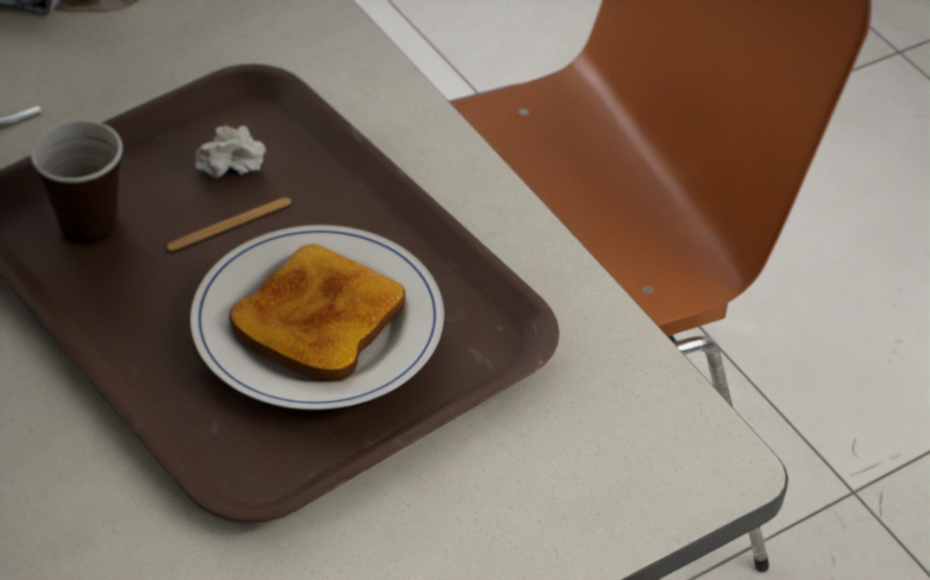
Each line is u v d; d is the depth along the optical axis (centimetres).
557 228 140.9
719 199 180.5
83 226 133.8
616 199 186.8
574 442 128.0
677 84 183.2
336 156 143.5
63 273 133.8
